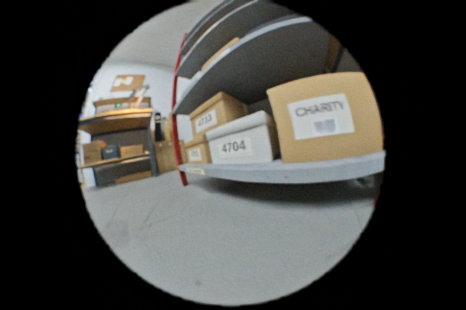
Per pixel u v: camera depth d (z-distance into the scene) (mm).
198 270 58
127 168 884
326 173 92
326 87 82
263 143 219
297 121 141
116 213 123
